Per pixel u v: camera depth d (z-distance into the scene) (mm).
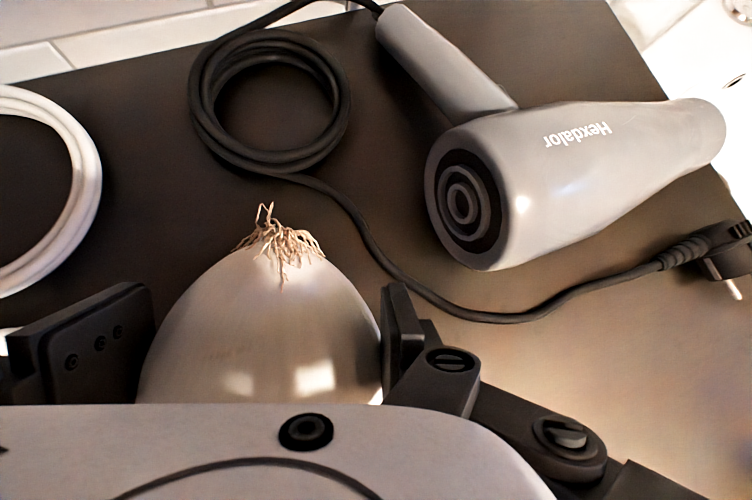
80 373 83
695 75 398
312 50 252
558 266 257
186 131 248
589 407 234
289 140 256
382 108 272
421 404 57
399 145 266
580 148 176
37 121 237
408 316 85
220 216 236
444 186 213
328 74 252
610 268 261
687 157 225
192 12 248
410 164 263
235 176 244
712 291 267
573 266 258
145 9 233
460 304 241
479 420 62
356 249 241
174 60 261
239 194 241
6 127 233
